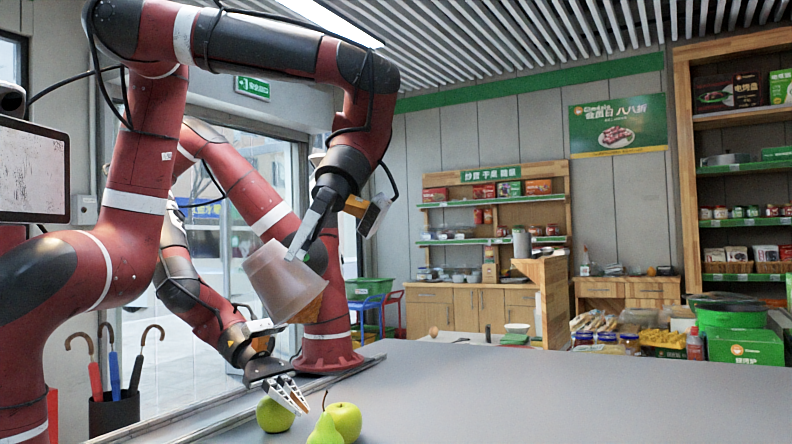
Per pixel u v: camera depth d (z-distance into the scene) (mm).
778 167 3634
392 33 4007
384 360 1630
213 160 1229
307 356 1462
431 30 4113
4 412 725
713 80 3861
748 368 1400
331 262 1487
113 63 3066
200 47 766
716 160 3906
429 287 4862
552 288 2041
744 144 4119
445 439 975
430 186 5390
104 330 3058
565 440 952
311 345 1456
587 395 1212
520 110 5010
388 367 1539
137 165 917
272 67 784
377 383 1371
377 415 1121
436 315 4821
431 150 5470
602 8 4669
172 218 1115
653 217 4427
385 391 1296
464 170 5208
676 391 1220
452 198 5309
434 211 5439
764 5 3808
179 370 5299
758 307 2419
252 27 767
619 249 4553
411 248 5564
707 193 4236
